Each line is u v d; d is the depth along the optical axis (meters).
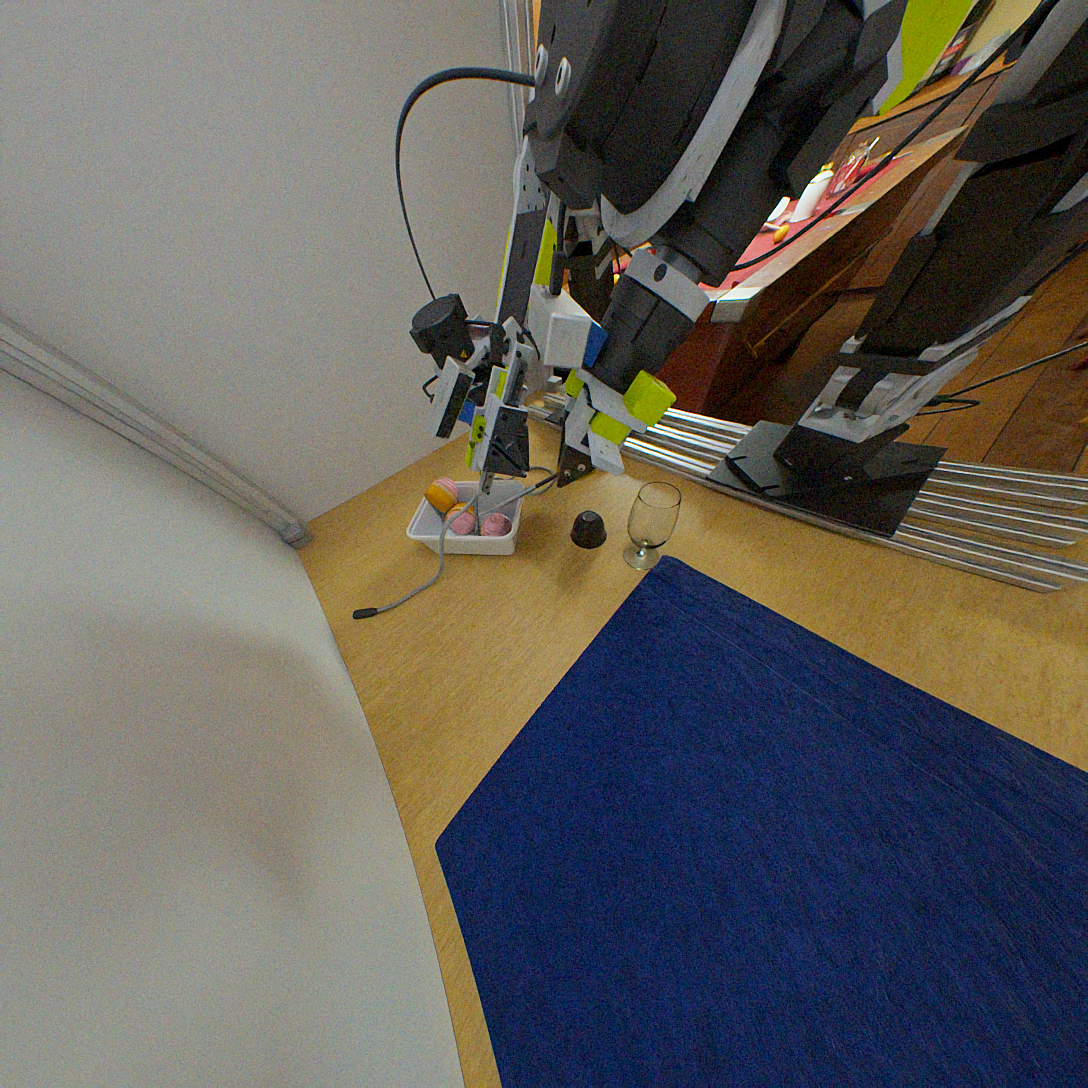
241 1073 0.156
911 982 0.234
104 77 0.373
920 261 0.293
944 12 0.140
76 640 0.205
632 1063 0.225
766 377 2.247
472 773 0.321
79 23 0.362
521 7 0.523
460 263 0.626
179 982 0.154
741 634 0.367
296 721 0.281
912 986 0.233
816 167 0.137
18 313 0.391
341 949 0.205
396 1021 0.212
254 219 0.445
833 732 0.303
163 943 0.155
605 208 0.156
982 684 0.323
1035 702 0.314
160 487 0.400
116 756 0.179
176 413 0.476
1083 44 0.214
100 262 0.400
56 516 0.264
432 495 0.500
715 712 0.321
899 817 0.271
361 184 0.493
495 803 0.301
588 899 0.259
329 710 0.328
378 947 0.223
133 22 0.373
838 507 0.432
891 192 1.465
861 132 2.400
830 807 0.275
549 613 0.427
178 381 0.463
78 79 0.367
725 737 0.307
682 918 0.249
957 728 0.301
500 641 0.411
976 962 0.238
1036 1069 0.223
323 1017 0.184
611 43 0.100
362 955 0.213
